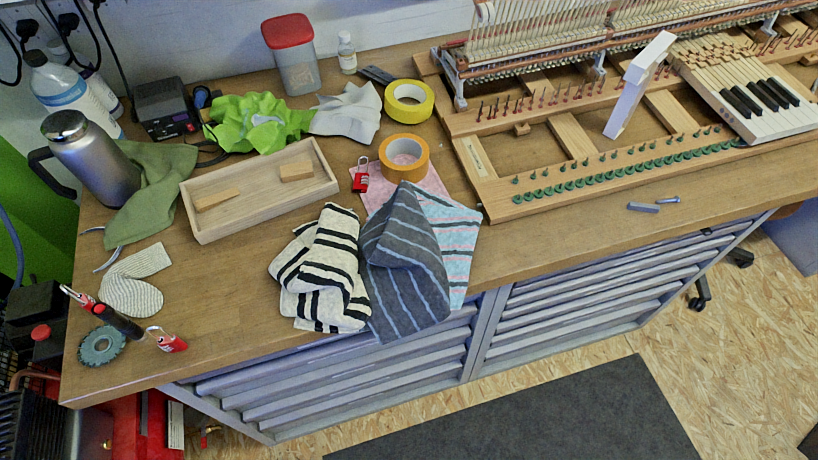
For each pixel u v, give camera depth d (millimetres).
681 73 1133
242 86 1181
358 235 934
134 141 1063
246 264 900
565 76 1193
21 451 819
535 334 1478
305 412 1371
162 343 768
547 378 1664
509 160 1040
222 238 933
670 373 1672
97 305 716
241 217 918
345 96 1113
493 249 914
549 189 948
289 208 960
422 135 1084
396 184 998
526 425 1574
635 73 886
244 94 1165
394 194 933
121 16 1020
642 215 955
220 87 1179
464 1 1234
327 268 795
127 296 858
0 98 1090
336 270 796
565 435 1556
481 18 887
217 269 894
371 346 1118
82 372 789
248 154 1055
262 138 1015
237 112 1068
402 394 1591
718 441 1551
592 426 1571
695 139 1036
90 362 787
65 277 1364
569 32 1049
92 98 960
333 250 842
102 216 964
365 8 1167
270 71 1212
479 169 1001
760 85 1064
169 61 1131
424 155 977
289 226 947
